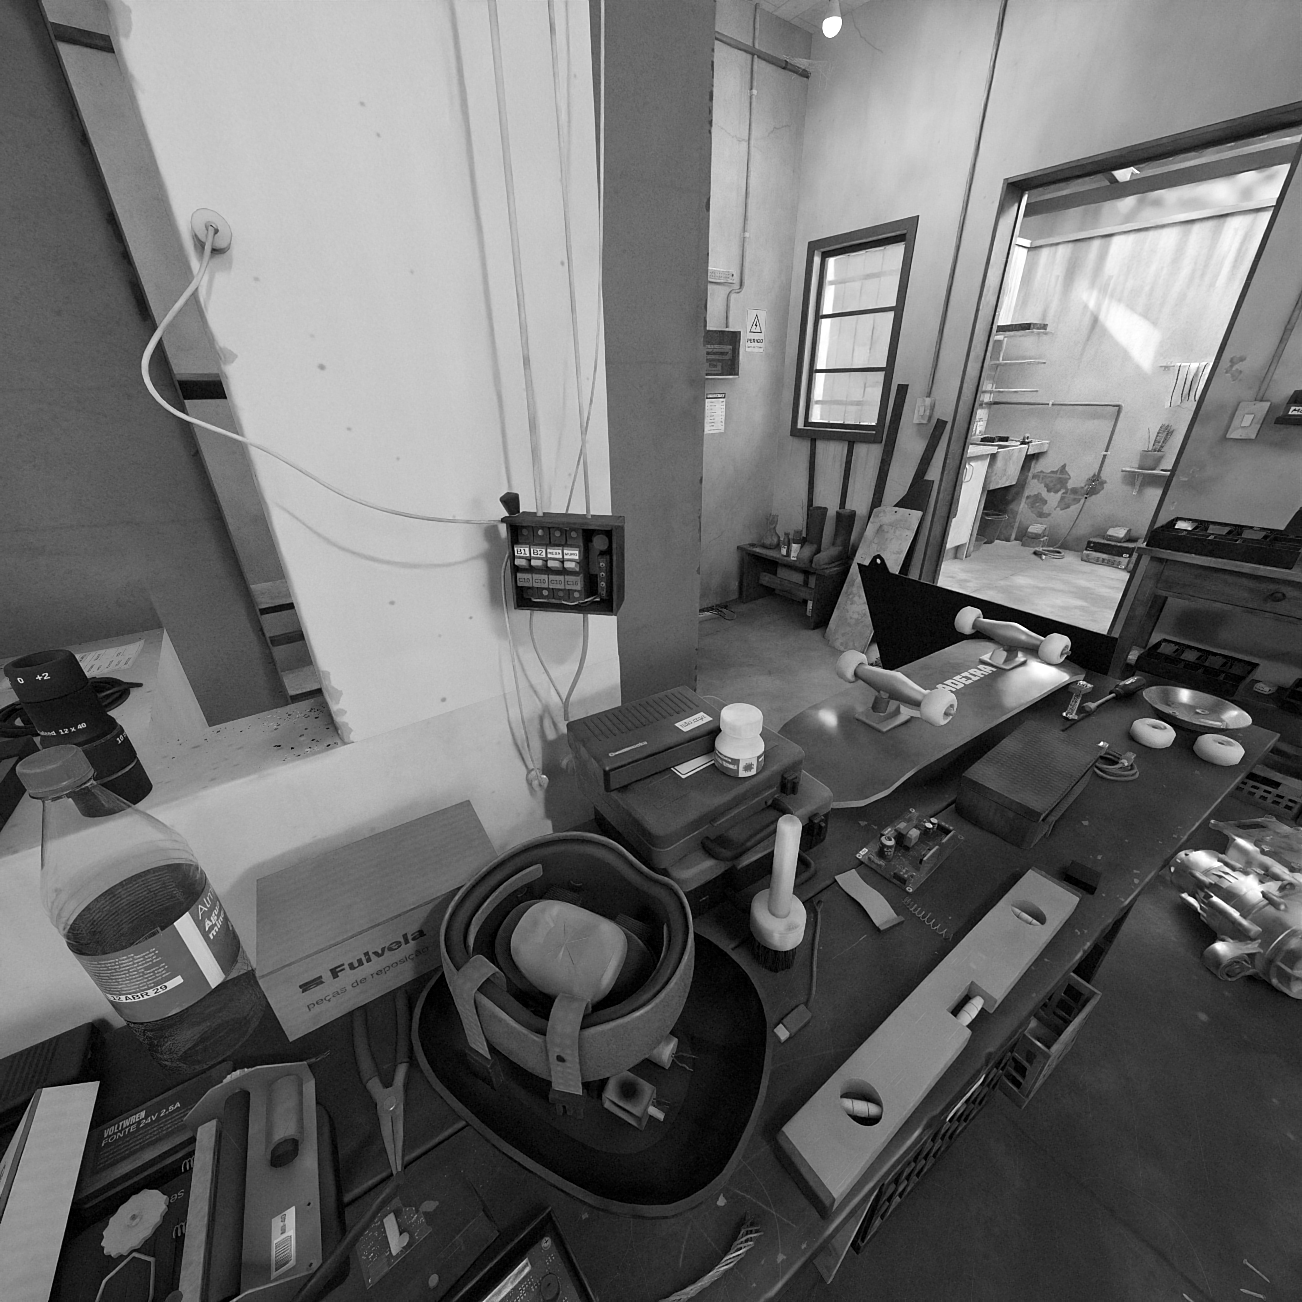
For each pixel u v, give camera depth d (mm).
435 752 686
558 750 804
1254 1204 1006
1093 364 4322
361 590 569
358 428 517
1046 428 4680
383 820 677
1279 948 1264
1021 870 682
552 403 618
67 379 769
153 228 1678
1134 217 5711
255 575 2143
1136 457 4268
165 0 367
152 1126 430
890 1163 429
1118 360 4199
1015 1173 1049
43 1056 476
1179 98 1843
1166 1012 1311
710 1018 515
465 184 500
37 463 780
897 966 572
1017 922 592
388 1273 379
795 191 2973
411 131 465
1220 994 1347
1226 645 2117
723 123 2608
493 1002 392
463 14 458
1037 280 4458
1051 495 4782
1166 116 1877
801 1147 421
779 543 3557
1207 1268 935
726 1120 436
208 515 911
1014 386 4782
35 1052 479
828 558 3127
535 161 526
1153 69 1871
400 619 603
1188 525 2029
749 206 2842
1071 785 729
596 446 669
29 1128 416
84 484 814
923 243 2574
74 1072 465
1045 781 729
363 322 491
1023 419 4795
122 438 821
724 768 640
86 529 832
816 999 543
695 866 593
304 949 495
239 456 1988
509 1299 360
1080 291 4266
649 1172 419
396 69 446
